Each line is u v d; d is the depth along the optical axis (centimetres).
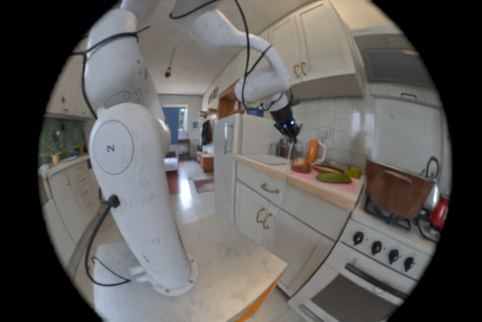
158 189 11.2
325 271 29.9
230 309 11.6
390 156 37.4
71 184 33.2
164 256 11.7
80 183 48.2
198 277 17.3
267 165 62.9
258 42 14.7
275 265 22.2
